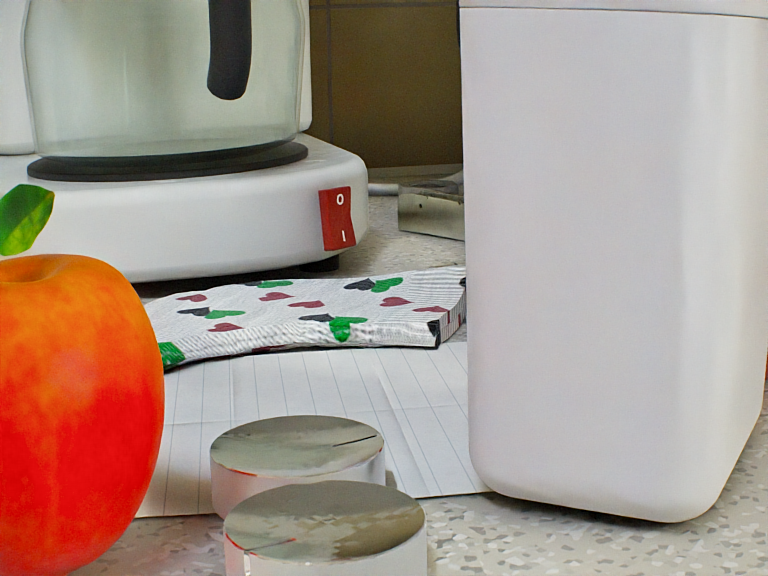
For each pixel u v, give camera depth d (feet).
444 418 1.070
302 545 0.737
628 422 0.799
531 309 0.815
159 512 0.880
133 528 0.860
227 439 0.908
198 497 0.908
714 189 0.752
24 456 0.690
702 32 0.729
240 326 1.307
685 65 0.735
